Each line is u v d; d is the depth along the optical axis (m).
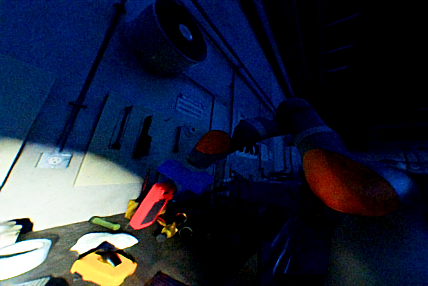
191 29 0.973
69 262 0.393
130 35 0.868
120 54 0.918
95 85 0.793
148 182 0.972
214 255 0.455
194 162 0.525
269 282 0.663
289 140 4.872
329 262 0.360
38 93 0.597
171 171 0.531
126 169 0.834
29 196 0.575
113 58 0.882
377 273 0.275
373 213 0.303
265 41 3.825
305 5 1.191
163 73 1.088
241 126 0.601
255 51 3.397
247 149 2.258
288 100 0.605
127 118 0.870
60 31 0.702
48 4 0.679
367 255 0.296
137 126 0.914
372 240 0.314
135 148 0.889
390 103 10.625
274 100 4.497
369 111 11.576
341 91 9.667
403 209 0.303
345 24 5.588
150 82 1.068
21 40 0.602
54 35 0.684
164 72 1.074
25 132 0.560
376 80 8.430
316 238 2.097
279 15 5.487
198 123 1.455
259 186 1.827
